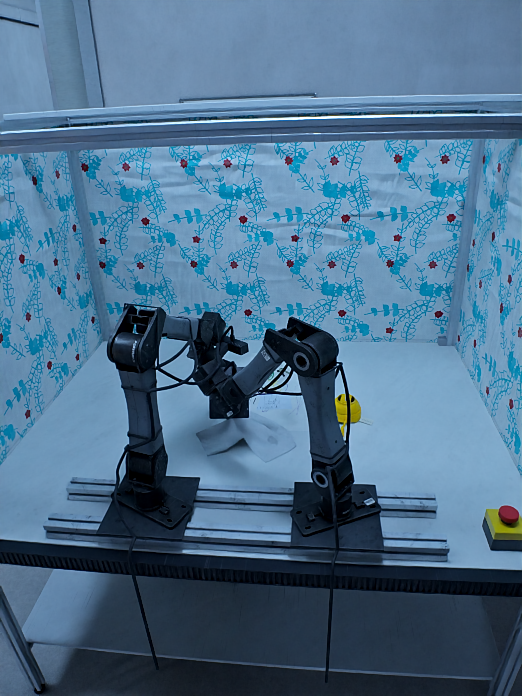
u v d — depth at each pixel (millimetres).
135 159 1678
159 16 1953
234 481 1250
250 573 1022
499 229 1396
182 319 1103
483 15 1866
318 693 1437
